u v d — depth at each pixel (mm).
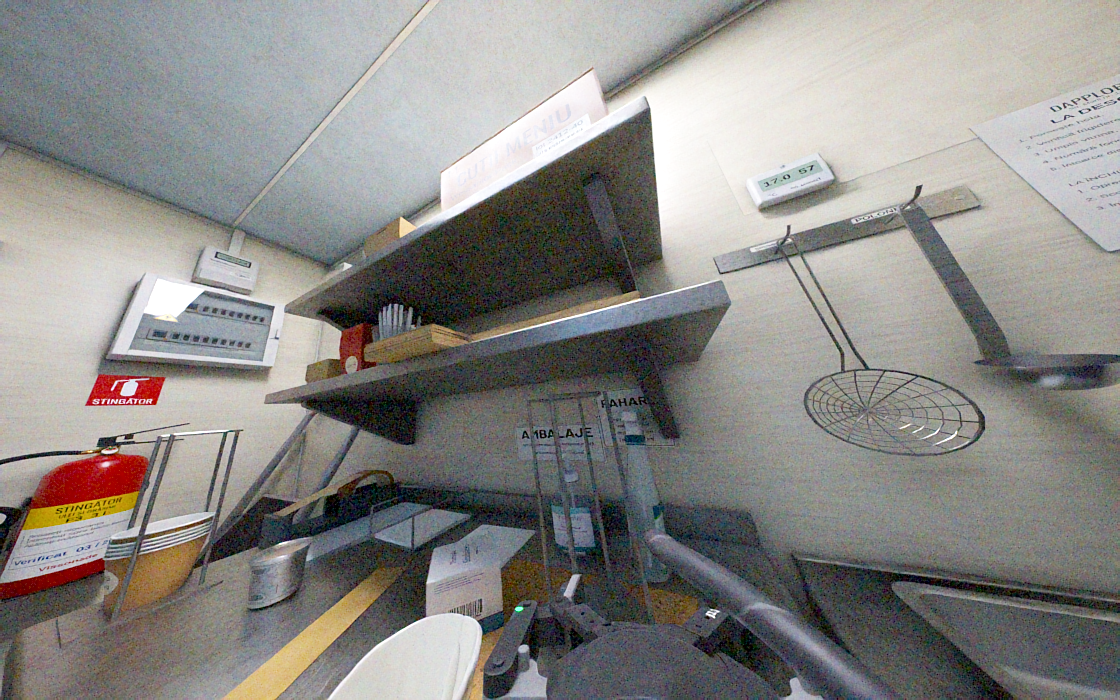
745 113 483
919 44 385
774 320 393
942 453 253
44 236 660
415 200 925
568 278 539
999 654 213
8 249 618
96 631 279
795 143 433
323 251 1150
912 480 299
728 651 108
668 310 190
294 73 570
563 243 423
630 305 204
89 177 737
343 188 855
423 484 657
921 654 226
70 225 695
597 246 439
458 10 501
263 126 664
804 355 368
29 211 652
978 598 226
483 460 587
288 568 316
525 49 563
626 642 79
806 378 361
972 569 268
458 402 663
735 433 385
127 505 607
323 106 633
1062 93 311
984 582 255
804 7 476
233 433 852
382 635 244
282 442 949
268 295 1023
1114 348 259
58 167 702
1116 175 280
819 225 393
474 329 695
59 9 462
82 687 217
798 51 464
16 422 578
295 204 900
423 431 700
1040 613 210
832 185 396
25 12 462
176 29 495
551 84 628
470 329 703
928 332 318
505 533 427
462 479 603
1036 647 207
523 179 301
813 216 399
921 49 382
